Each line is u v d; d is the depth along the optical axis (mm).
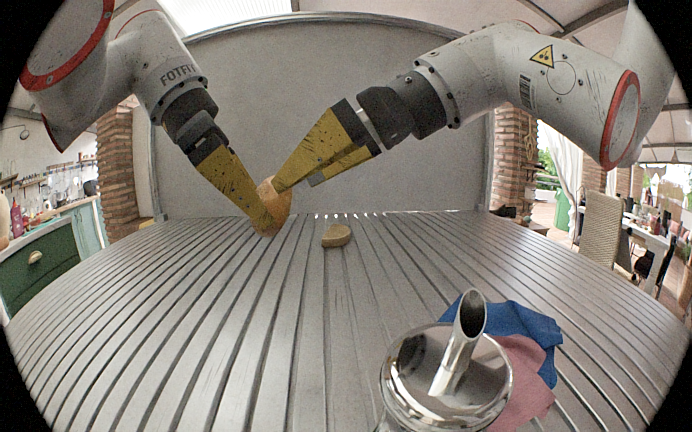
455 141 938
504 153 1714
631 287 222
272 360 235
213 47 690
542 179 6854
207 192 891
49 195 912
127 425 77
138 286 338
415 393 76
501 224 797
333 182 942
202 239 643
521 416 122
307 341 273
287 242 632
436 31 733
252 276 437
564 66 67
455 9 1003
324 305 372
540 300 306
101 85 75
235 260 507
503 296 349
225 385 195
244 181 173
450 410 65
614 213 622
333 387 203
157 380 157
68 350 99
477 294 85
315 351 256
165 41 118
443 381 80
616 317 177
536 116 123
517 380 161
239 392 181
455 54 134
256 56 742
